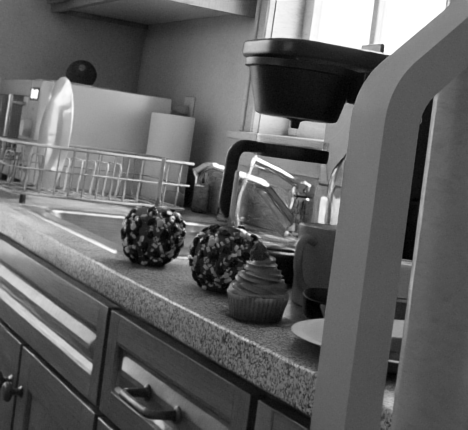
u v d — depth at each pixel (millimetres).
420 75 451
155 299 1167
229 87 2612
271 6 2452
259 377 933
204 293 1215
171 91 2944
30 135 2539
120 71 3164
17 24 2990
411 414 486
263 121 2439
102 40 3132
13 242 1894
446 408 465
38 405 1601
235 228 1252
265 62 1412
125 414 1259
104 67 3136
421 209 506
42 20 3030
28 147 2540
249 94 2470
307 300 1113
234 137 2438
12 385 1717
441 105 503
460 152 485
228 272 1222
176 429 1143
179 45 2944
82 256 1412
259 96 1437
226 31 2679
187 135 2596
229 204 1389
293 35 2480
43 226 1698
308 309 1115
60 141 2173
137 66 3194
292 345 963
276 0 2457
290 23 2475
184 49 2907
